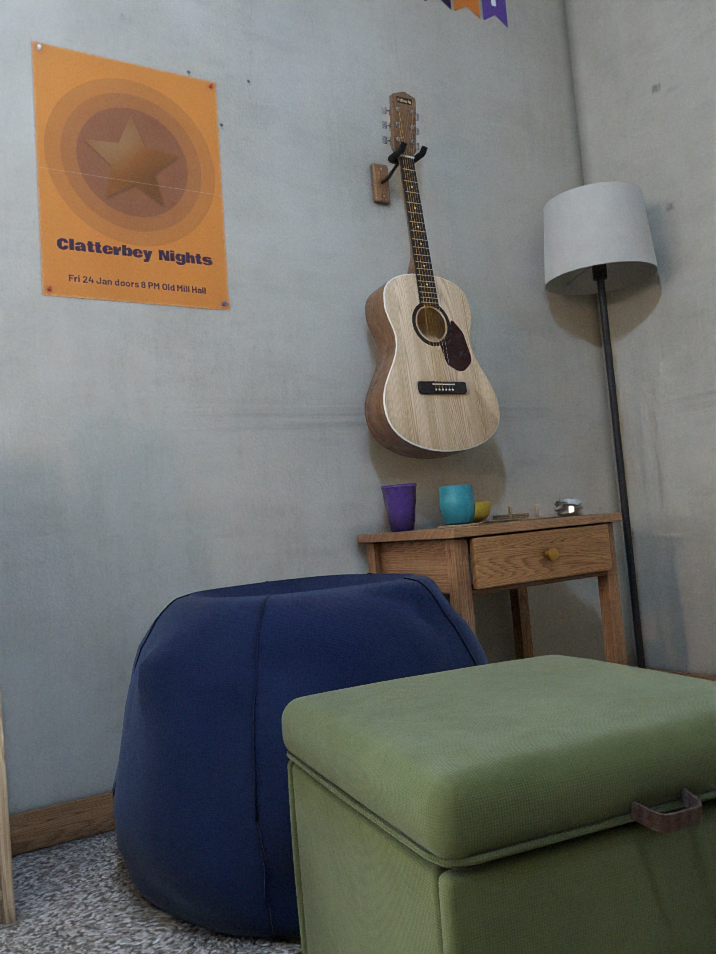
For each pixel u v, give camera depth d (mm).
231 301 2083
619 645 2072
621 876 734
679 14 2432
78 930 1350
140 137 1998
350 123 2319
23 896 1504
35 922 1393
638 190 2385
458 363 2184
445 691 1001
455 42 2547
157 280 1987
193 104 2077
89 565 1847
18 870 1630
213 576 1992
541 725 805
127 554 1892
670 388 2526
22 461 1795
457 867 677
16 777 1731
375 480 2252
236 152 2128
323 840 949
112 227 1943
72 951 1281
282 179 2190
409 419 2070
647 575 2636
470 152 2537
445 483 2371
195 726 1286
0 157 1830
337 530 2177
